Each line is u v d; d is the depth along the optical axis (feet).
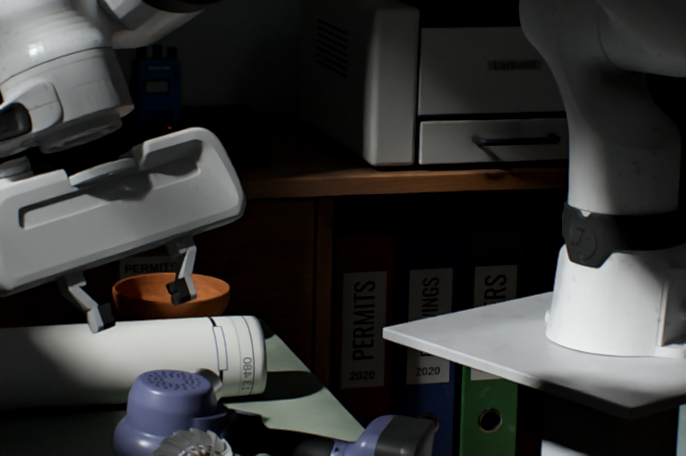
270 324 8.189
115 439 5.375
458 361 6.667
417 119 8.928
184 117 8.287
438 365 8.646
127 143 8.011
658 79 8.961
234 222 8.052
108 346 6.057
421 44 8.091
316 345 8.265
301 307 8.211
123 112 4.929
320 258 8.188
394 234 8.468
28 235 4.749
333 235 8.431
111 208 4.842
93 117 4.817
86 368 6.016
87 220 4.813
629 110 6.629
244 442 5.346
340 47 8.501
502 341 6.801
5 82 4.829
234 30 9.281
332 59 8.624
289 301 8.191
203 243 8.035
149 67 8.099
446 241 8.532
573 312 6.733
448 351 6.697
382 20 8.024
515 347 6.734
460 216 9.020
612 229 6.611
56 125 4.768
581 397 6.268
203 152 4.952
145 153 4.876
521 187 8.296
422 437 5.241
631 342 6.656
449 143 8.198
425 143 8.168
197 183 4.941
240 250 8.085
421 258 8.516
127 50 9.162
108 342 6.066
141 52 8.115
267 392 6.323
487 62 8.184
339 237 8.394
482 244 8.581
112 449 5.767
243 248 8.087
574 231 6.695
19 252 4.732
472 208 9.159
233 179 4.969
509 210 9.733
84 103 4.773
